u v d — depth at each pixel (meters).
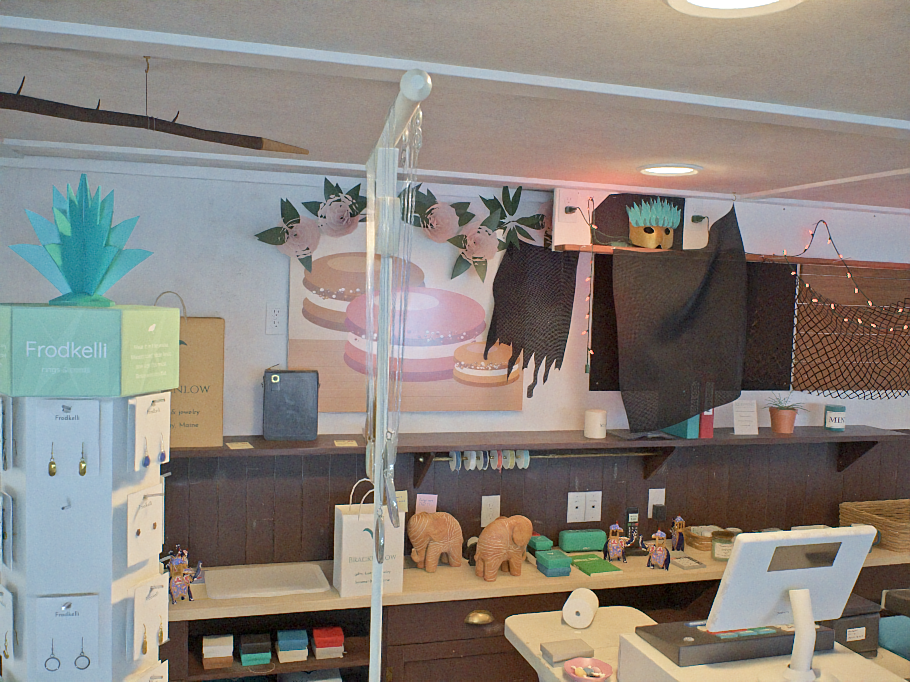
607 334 3.275
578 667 1.774
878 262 3.218
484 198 3.066
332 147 2.338
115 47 1.344
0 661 2.381
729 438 3.188
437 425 3.112
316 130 2.095
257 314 2.896
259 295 2.894
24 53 1.457
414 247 3.009
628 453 3.202
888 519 3.718
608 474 3.326
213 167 2.805
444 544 2.936
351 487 3.027
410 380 3.037
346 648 2.810
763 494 3.547
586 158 2.378
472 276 3.079
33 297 2.687
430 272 3.032
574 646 1.824
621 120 1.856
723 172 2.541
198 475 2.869
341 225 2.889
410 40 1.319
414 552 2.910
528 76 1.495
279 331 2.916
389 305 0.677
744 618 1.527
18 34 1.285
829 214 3.245
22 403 0.726
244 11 1.203
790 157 2.239
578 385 3.268
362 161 2.574
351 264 2.947
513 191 3.116
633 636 1.699
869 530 1.518
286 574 2.815
